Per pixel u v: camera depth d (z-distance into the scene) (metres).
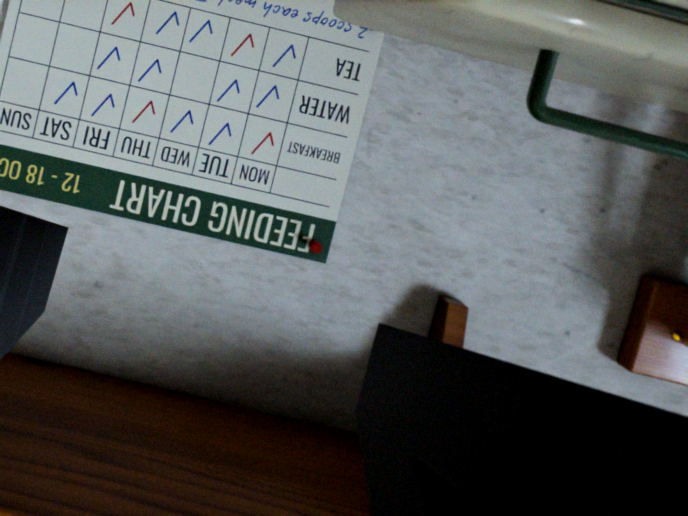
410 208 0.579
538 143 0.580
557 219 0.585
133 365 0.575
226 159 0.566
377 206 0.577
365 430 0.071
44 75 0.554
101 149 0.560
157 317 0.574
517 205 0.583
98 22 0.554
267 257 0.575
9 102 0.554
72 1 0.552
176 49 0.558
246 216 0.569
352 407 0.587
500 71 0.575
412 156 0.576
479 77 0.575
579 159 0.583
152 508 0.424
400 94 0.572
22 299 0.073
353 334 0.583
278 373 0.582
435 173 0.578
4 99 0.554
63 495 0.415
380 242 0.579
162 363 0.576
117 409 0.525
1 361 0.550
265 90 0.564
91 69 0.556
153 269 0.571
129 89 0.558
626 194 0.587
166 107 0.561
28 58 0.553
